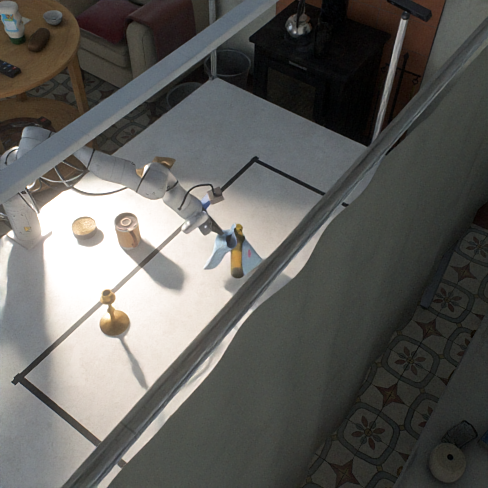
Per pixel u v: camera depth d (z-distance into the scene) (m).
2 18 2.820
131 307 2.014
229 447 0.877
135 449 1.715
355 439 2.483
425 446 1.520
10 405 1.797
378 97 3.447
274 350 0.822
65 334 1.947
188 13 3.480
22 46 2.905
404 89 3.317
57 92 3.903
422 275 1.802
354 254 0.963
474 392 1.614
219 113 2.666
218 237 1.932
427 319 2.852
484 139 1.561
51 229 2.227
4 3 2.811
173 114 2.657
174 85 3.730
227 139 2.558
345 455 2.441
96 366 1.876
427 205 1.329
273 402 0.952
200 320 1.985
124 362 1.886
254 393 0.866
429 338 2.787
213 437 0.770
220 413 0.750
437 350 2.749
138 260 2.140
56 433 1.744
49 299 2.032
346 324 1.224
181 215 1.796
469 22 2.911
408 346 2.759
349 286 1.073
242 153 2.504
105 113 0.896
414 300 1.907
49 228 2.211
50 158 0.833
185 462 0.731
